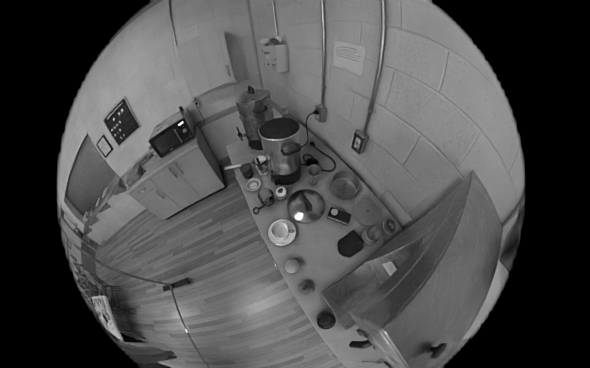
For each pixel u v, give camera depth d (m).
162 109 1.214
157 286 1.230
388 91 0.464
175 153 1.283
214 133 1.906
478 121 0.153
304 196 0.786
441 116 0.302
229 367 0.696
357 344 0.175
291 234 0.751
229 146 1.213
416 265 0.164
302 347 0.922
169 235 1.693
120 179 1.280
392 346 0.070
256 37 1.096
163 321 0.925
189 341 0.840
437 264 0.112
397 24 0.193
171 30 0.522
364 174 0.897
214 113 1.690
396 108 0.477
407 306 0.094
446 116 0.281
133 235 1.664
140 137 1.226
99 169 0.982
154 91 0.983
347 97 0.701
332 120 0.931
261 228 0.790
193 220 1.824
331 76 0.703
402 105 0.442
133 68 0.551
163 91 1.065
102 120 0.592
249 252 1.566
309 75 0.861
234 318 1.127
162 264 1.434
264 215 0.832
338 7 0.303
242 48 1.194
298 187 0.921
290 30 0.676
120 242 1.549
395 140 0.569
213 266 1.470
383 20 0.216
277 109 1.646
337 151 1.059
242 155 1.127
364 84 0.553
